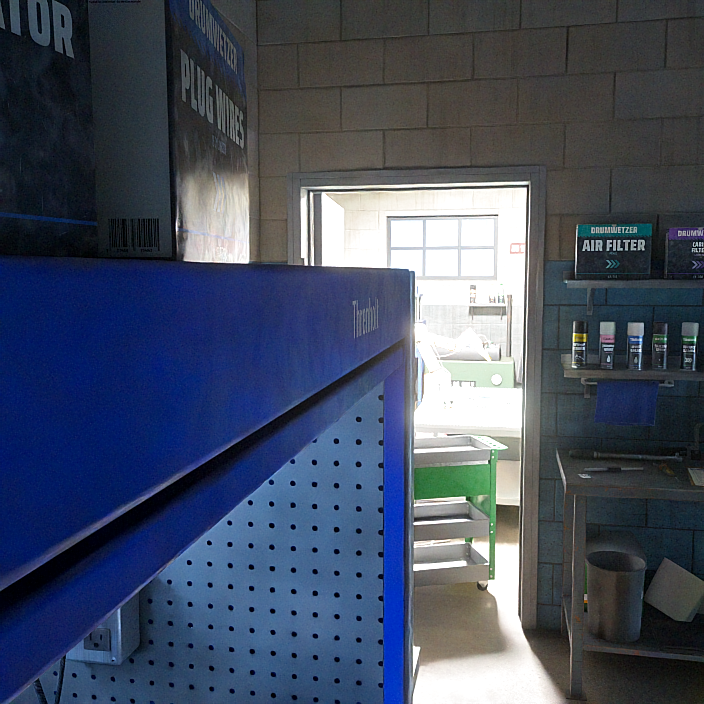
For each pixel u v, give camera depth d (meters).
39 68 0.415
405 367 0.852
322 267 0.459
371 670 0.894
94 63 0.498
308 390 0.422
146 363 0.232
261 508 0.900
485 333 8.408
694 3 3.352
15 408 0.171
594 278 3.358
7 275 0.168
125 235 0.508
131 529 0.243
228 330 0.300
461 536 4.091
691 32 3.365
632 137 3.451
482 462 4.080
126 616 0.908
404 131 3.638
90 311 0.201
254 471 0.353
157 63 0.496
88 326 0.200
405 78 3.613
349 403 0.563
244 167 0.728
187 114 0.530
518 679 3.292
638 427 3.570
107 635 0.892
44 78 0.418
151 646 0.945
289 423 0.414
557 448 3.638
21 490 0.174
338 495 0.880
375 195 8.486
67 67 0.436
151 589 0.937
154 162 0.503
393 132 3.648
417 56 3.593
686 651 3.061
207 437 0.281
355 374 0.605
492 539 4.129
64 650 0.204
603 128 3.470
